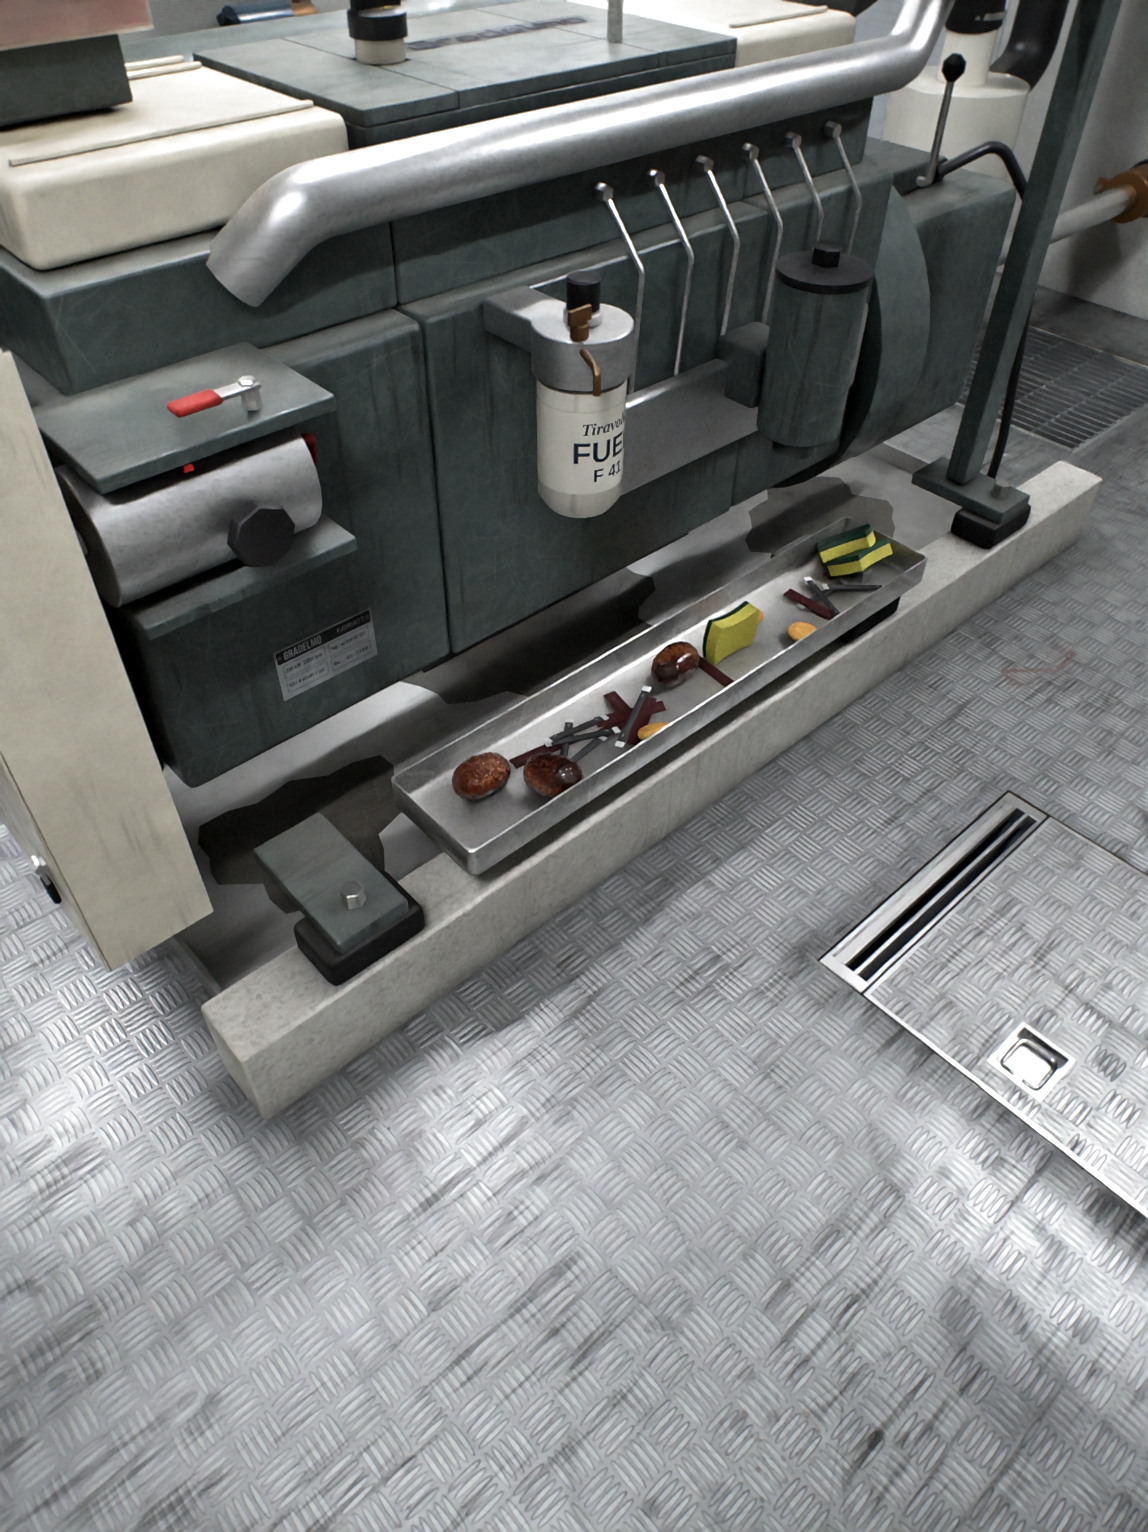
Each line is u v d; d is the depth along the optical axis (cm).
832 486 239.5
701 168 127.2
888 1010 142.7
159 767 97.2
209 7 273.9
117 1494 102.5
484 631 140.2
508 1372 110.8
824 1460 105.3
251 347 99.4
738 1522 101.5
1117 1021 141.8
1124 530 229.5
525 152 103.5
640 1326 114.1
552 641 198.0
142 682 111.8
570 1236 120.9
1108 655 198.2
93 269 90.5
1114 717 185.7
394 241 106.0
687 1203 123.8
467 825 135.1
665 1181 125.6
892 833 165.6
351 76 109.7
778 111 124.3
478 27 128.7
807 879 158.9
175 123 96.2
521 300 110.7
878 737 181.4
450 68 112.7
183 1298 115.6
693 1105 132.6
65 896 100.6
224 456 90.9
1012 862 161.7
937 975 146.9
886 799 170.9
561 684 149.2
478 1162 127.1
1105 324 310.2
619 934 151.3
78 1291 115.9
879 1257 119.5
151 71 108.8
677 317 133.3
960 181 183.8
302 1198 123.7
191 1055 136.8
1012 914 154.6
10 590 78.8
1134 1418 108.0
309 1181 125.2
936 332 190.9
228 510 91.3
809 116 136.7
